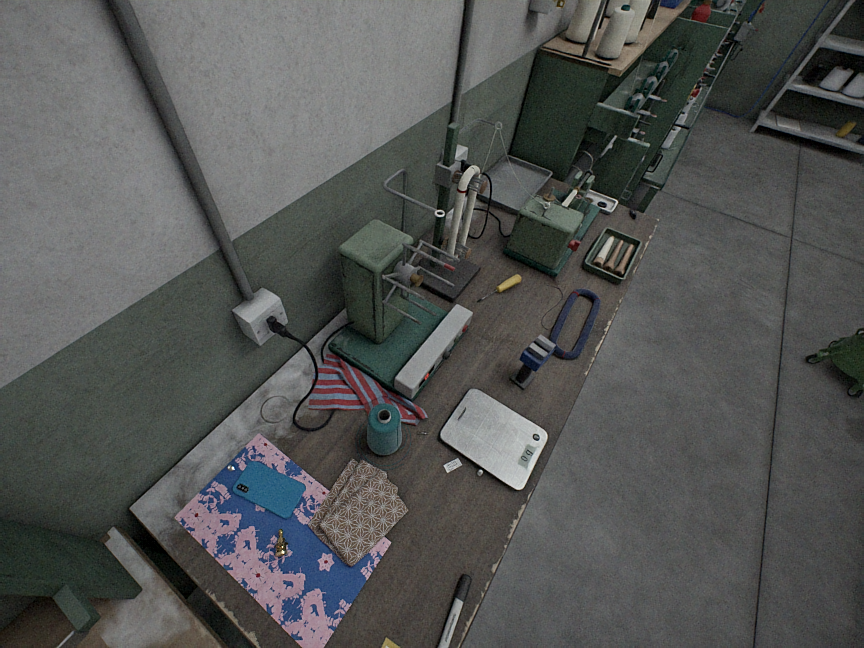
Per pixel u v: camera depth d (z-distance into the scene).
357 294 0.908
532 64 1.436
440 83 0.982
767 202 3.194
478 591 0.728
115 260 0.527
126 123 0.459
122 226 0.513
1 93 0.364
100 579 0.628
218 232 0.623
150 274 0.580
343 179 0.848
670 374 2.099
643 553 1.560
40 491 0.605
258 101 0.587
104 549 0.737
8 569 0.477
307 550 0.754
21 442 0.542
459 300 1.178
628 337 2.242
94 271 0.511
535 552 1.543
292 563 0.739
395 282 0.779
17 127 0.384
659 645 1.383
